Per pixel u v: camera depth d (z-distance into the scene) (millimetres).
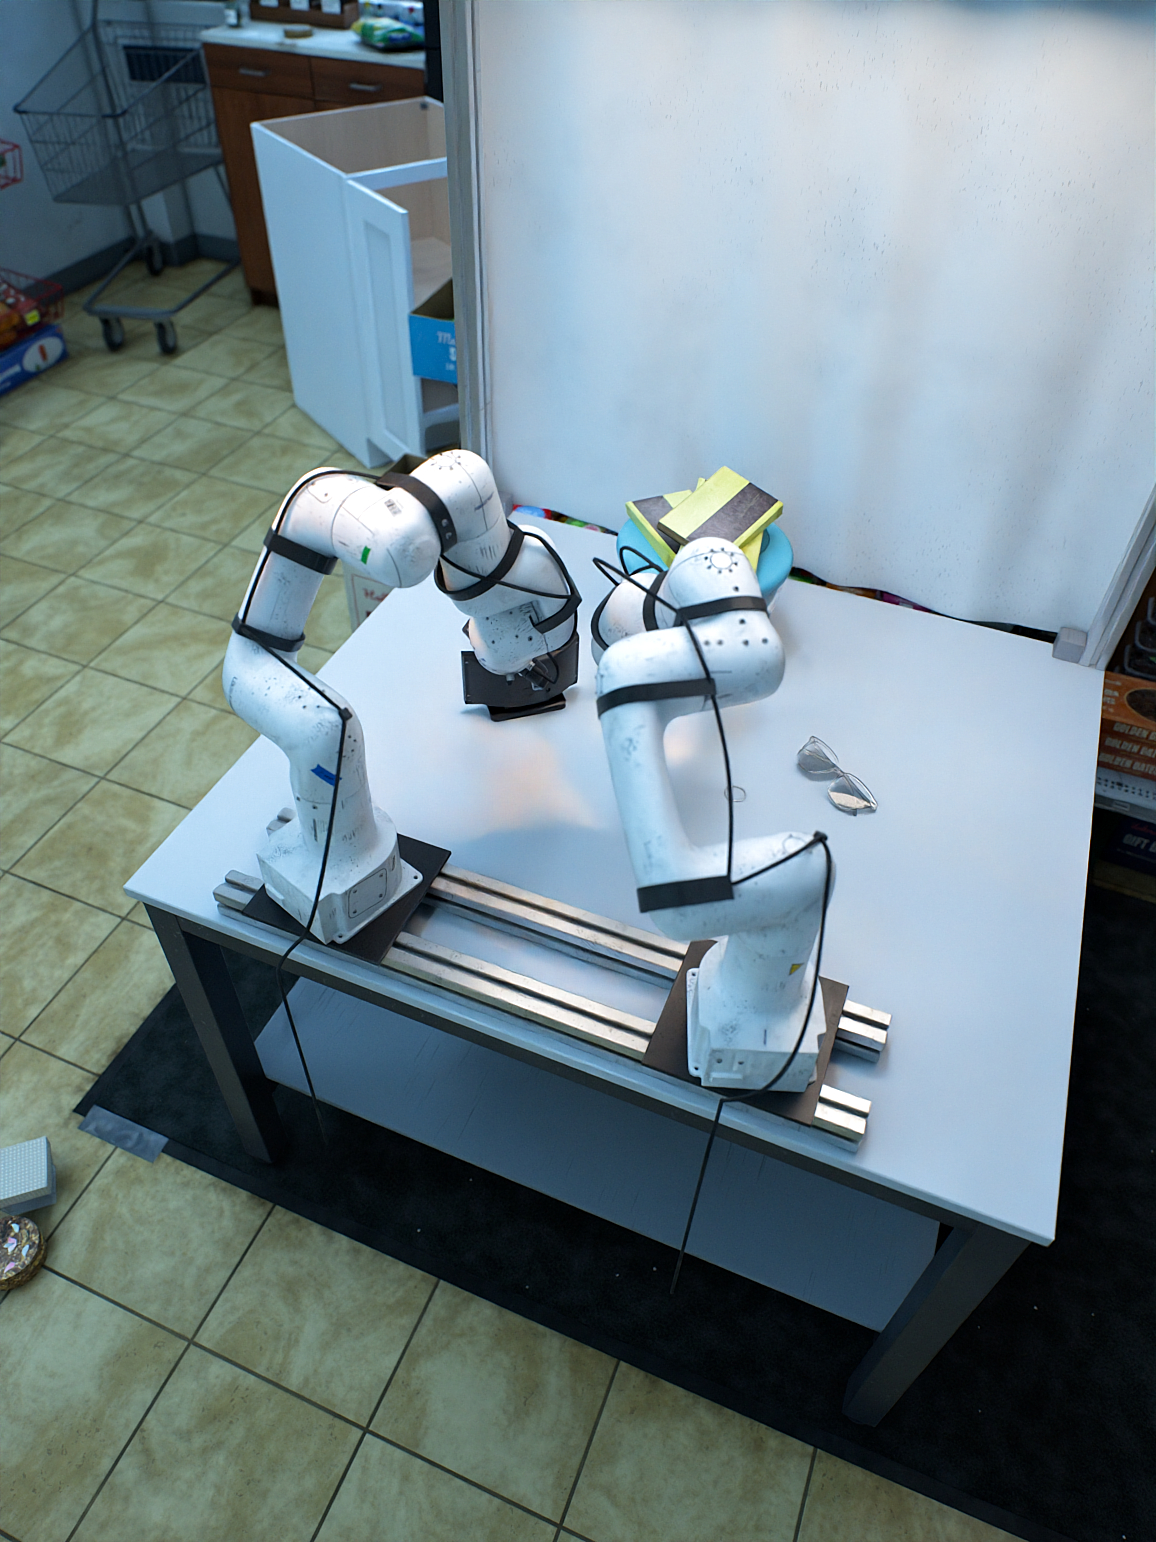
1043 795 1446
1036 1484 1510
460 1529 1462
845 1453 1536
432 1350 1623
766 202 1437
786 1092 1076
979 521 1606
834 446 1636
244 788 1419
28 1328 1628
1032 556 1635
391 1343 1628
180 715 2613
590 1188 1566
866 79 1310
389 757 1467
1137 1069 1984
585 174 1497
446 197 3528
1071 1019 1198
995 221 1349
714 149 1430
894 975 1235
